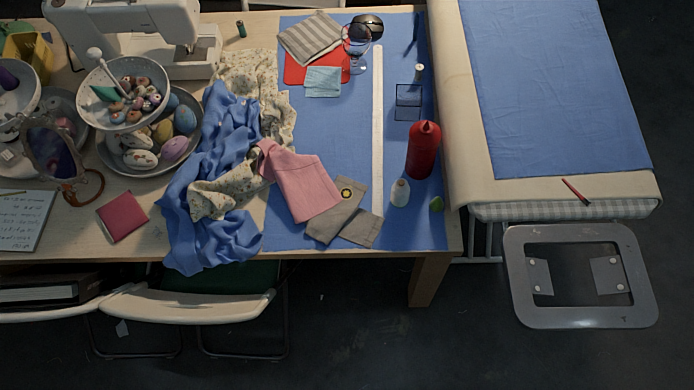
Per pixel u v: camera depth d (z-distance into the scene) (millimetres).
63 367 1883
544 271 1090
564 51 1314
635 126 1189
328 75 1512
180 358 1873
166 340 1906
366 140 1407
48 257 1295
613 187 1130
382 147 1392
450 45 1344
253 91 1500
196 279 1500
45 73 1550
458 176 1175
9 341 1939
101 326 1945
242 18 1653
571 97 1246
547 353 1812
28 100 1313
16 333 1952
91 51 1121
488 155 1185
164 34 1370
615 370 1775
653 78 2343
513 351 1821
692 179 2097
